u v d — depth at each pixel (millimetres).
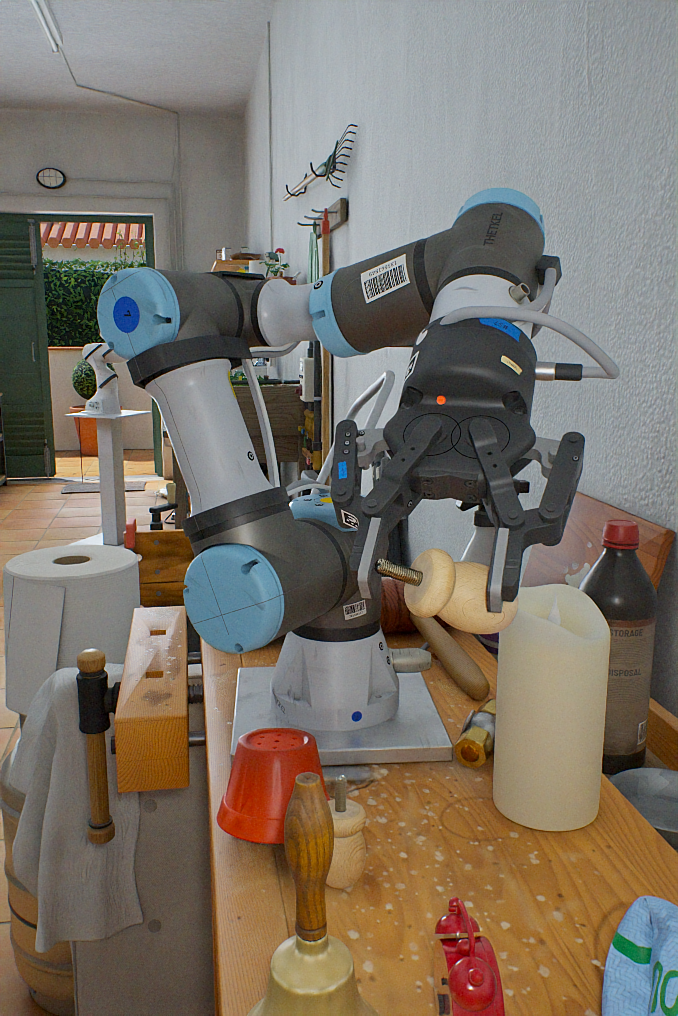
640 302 979
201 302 723
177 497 3389
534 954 544
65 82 5839
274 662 1019
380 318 597
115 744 878
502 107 1384
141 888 1280
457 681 935
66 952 1550
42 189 6681
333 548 763
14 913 1587
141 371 701
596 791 686
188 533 716
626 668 829
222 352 724
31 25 4740
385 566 429
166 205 6858
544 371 505
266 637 688
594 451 1105
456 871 627
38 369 7146
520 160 1316
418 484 471
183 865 1290
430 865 634
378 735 800
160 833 1282
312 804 436
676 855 647
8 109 6519
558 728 658
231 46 5085
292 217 4021
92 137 6668
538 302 509
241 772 642
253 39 4954
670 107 908
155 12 4541
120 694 929
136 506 6202
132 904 1277
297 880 445
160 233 6891
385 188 2192
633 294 994
